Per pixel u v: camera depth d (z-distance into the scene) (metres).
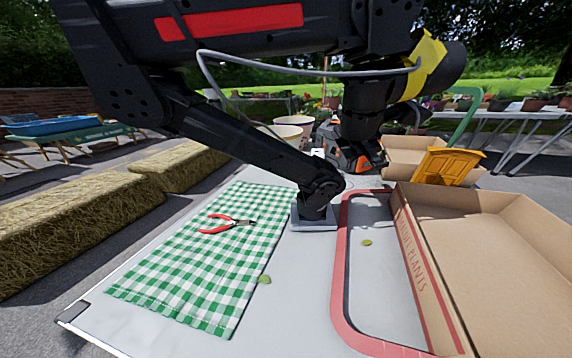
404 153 0.649
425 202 0.374
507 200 0.321
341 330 0.186
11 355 0.620
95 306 0.226
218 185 1.637
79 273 0.891
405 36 0.146
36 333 0.675
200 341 0.191
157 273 0.260
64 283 0.847
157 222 1.212
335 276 0.241
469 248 0.280
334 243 0.302
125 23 0.134
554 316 0.198
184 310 0.215
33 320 0.713
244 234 0.323
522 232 0.295
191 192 1.543
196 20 0.137
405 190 0.368
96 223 1.013
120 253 0.992
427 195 0.361
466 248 0.280
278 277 0.252
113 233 1.109
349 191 0.421
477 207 0.347
